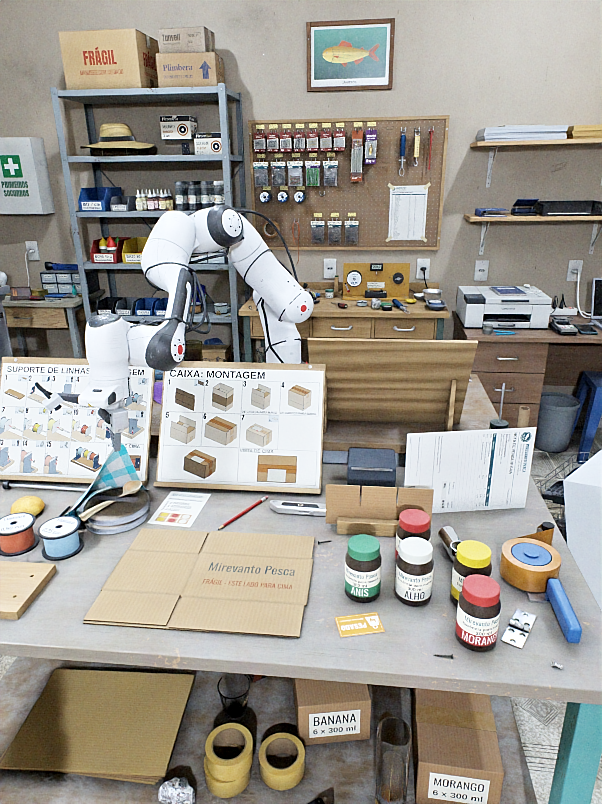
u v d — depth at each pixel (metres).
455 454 1.339
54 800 1.361
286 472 1.489
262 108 3.316
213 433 1.521
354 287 3.431
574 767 1.028
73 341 3.519
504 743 1.476
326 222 3.478
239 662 0.984
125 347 1.279
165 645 1.016
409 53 3.139
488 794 1.295
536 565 1.120
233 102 3.322
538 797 1.574
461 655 0.986
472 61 3.120
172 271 1.378
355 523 1.302
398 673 0.954
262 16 3.155
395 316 3.094
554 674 0.949
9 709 1.590
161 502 1.454
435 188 3.343
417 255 3.509
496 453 1.348
